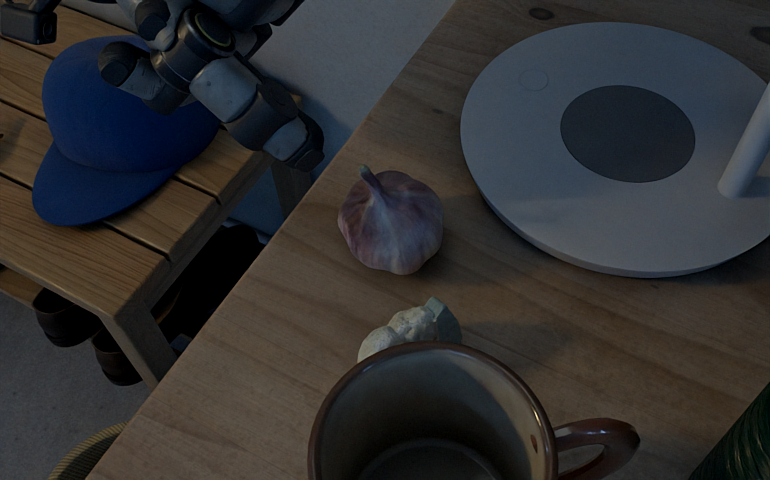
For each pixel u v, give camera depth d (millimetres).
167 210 814
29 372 1213
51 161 841
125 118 779
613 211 407
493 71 471
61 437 1148
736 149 389
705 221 401
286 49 878
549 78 466
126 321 780
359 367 277
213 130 866
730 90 454
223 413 369
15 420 1167
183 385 379
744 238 394
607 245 395
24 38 424
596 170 423
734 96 451
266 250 423
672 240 395
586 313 391
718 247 391
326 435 270
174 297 1102
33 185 826
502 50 508
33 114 914
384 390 298
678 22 515
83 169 821
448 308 397
